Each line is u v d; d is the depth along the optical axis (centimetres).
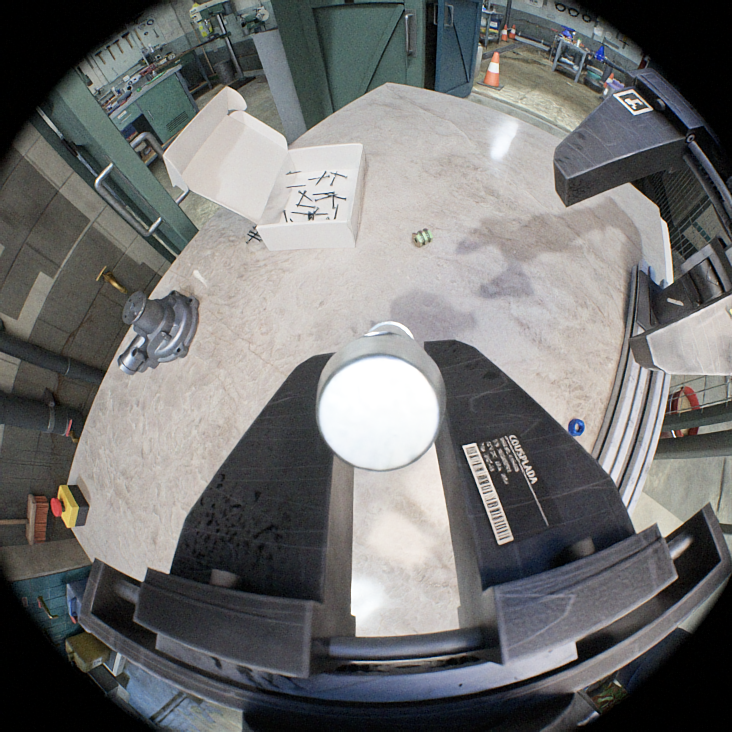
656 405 29.0
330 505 5.1
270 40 78.1
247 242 45.7
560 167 7.2
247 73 240.9
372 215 45.3
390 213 45.1
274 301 42.5
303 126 144.0
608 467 28.2
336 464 6.2
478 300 39.8
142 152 179.2
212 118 29.6
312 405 7.4
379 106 56.7
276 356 40.2
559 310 38.4
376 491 34.5
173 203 42.1
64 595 58.5
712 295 18.3
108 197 30.9
